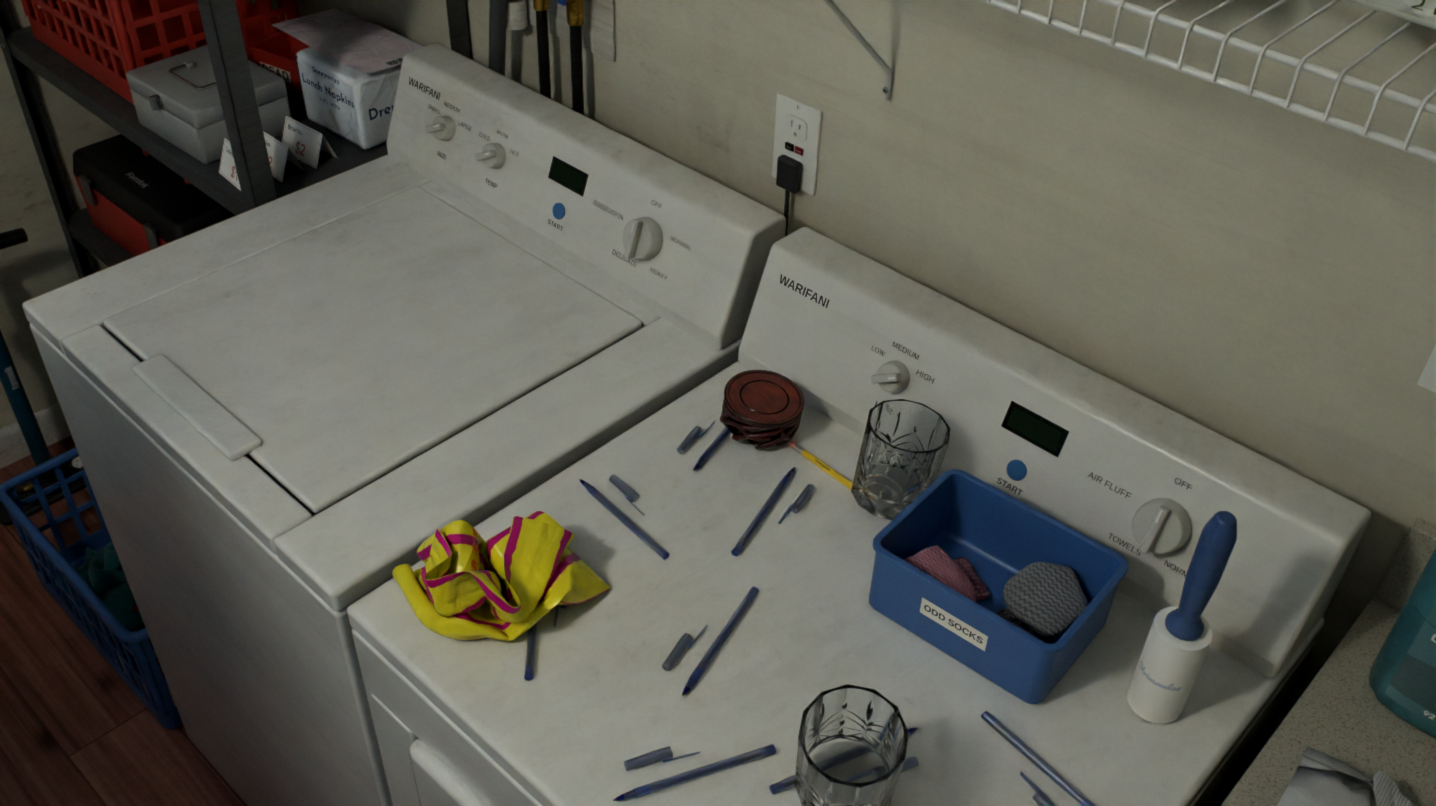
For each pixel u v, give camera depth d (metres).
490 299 1.609
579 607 1.226
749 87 1.592
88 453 1.693
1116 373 1.398
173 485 1.458
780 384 1.419
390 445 1.391
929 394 1.362
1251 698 1.164
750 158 1.649
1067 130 1.303
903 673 1.176
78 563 2.477
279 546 1.279
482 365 1.505
